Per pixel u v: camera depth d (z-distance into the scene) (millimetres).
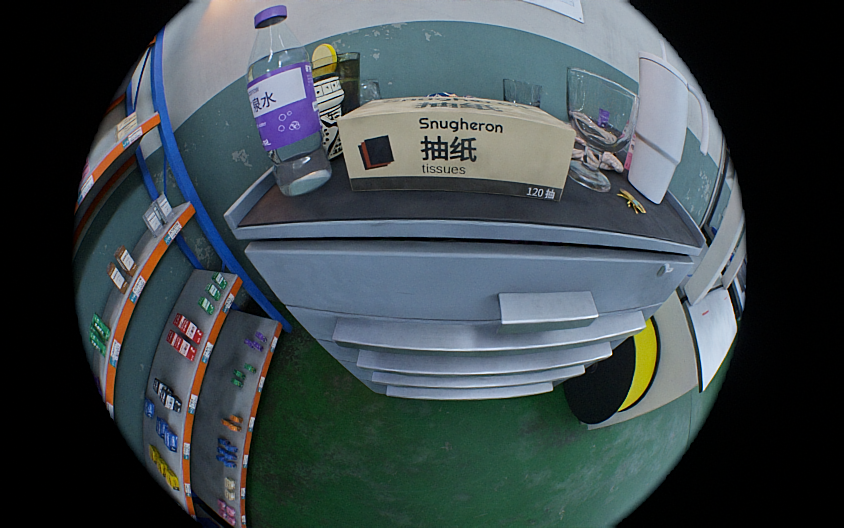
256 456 594
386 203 181
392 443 728
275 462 597
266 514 317
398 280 217
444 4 240
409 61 372
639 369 303
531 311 197
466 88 408
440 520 421
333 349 406
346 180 219
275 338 985
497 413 776
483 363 337
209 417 587
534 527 258
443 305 241
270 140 158
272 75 113
